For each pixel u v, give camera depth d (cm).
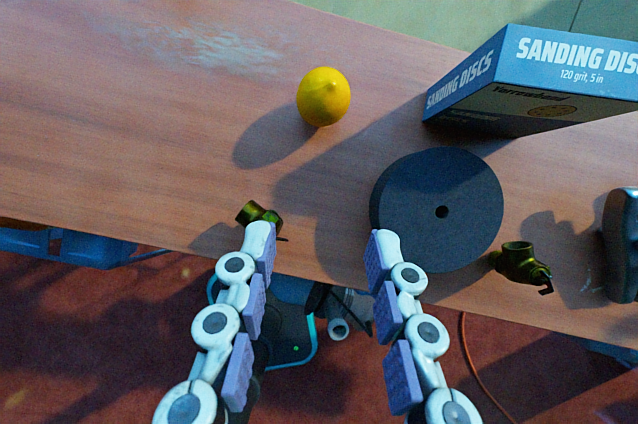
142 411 156.9
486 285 37.5
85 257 65.7
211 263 144.7
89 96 31.8
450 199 30.2
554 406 166.9
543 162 35.1
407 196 30.0
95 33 30.8
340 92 26.2
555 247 37.0
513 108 25.0
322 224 35.3
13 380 150.7
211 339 8.2
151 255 81.1
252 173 33.9
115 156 33.0
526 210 36.0
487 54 21.6
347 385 159.6
